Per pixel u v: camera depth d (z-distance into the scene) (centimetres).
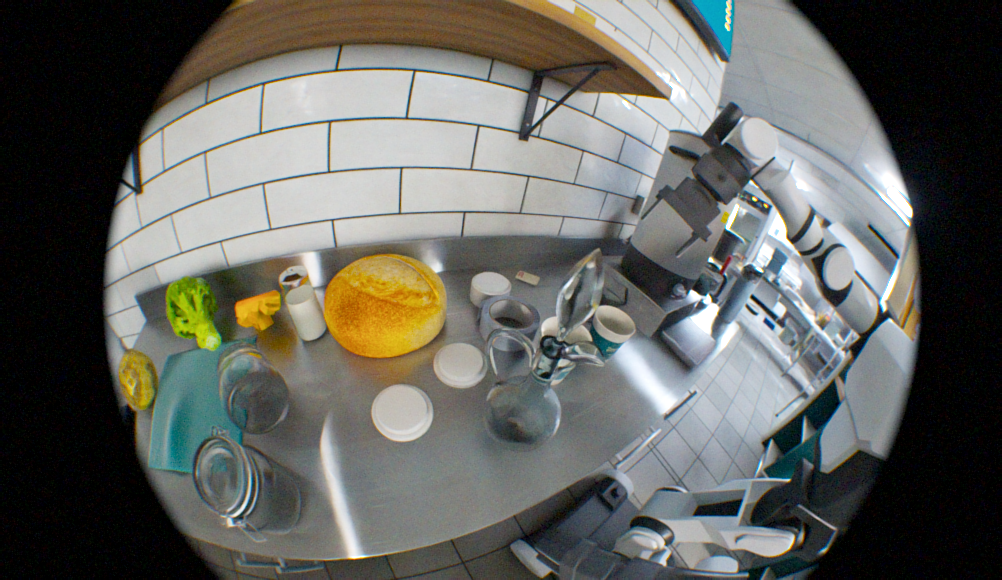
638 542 36.2
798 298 170.1
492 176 52.2
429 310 38.1
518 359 42.9
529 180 56.9
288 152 27.4
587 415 35.7
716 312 78.1
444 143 42.5
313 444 21.6
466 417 32.0
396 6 12.0
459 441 28.8
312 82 21.6
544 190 60.7
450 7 14.0
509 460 28.0
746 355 214.9
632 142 61.4
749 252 231.0
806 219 18.2
